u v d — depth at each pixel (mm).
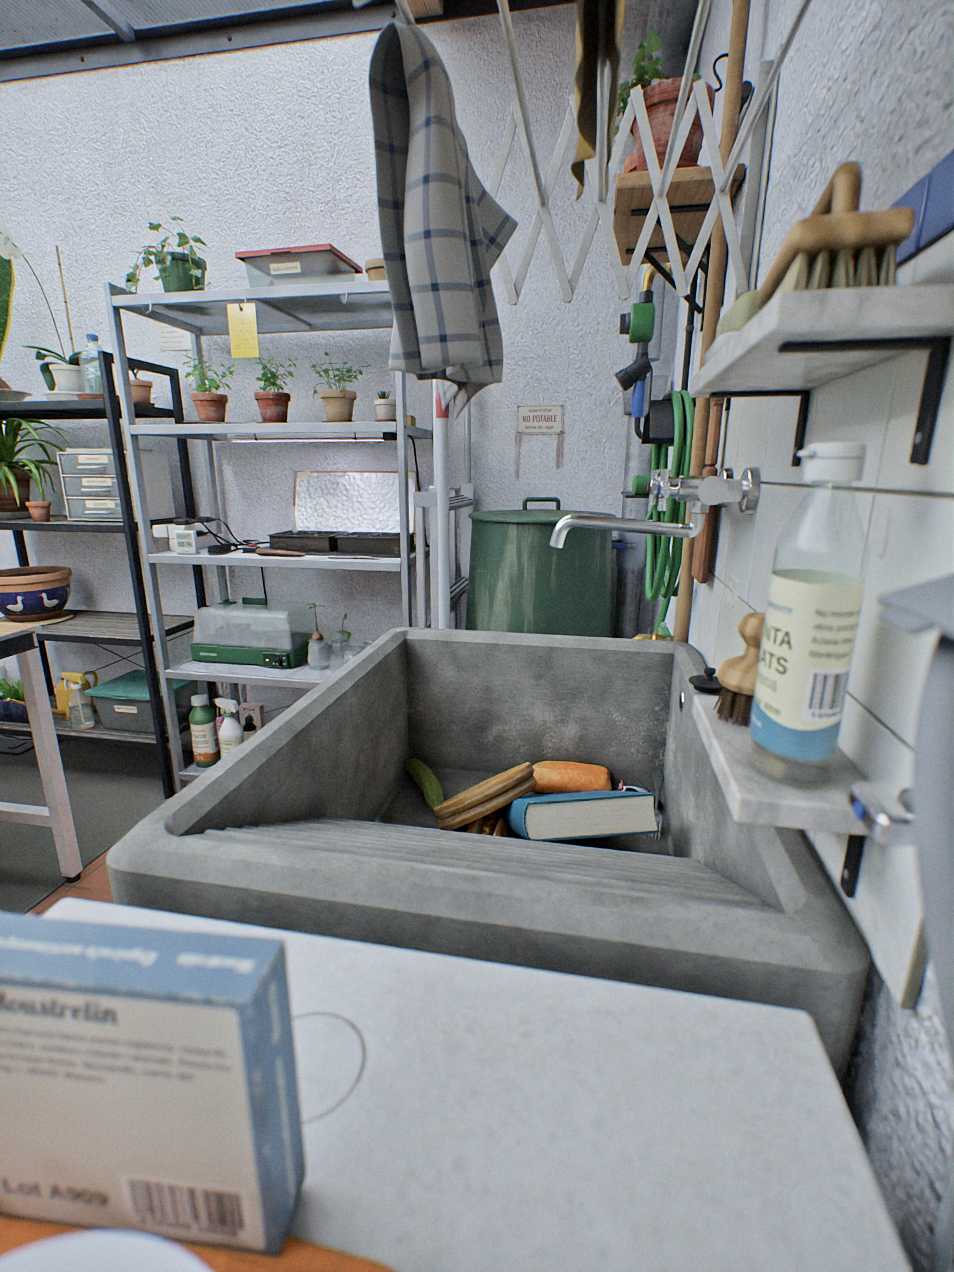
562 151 862
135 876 477
